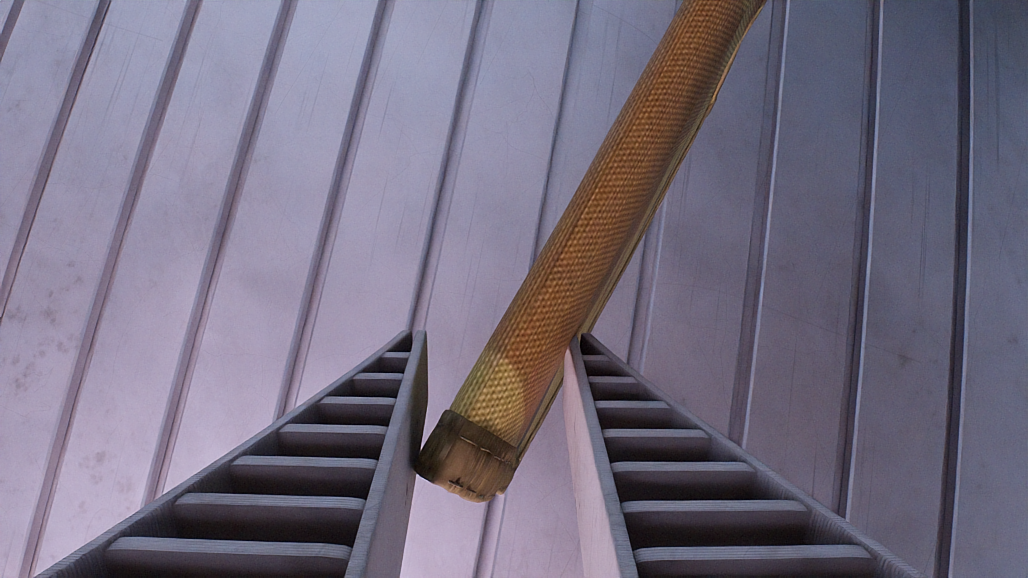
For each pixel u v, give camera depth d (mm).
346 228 440
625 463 86
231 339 425
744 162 449
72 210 443
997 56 466
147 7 475
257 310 429
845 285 431
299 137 453
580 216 108
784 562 70
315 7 474
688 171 447
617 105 457
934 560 396
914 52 466
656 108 113
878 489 405
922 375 419
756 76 462
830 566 70
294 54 466
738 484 86
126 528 71
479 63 466
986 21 472
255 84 462
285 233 439
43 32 472
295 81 462
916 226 439
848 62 464
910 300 429
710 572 70
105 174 448
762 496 85
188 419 415
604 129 454
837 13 472
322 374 421
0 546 399
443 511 404
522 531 401
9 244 439
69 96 467
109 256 440
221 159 450
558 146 464
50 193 446
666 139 117
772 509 78
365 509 76
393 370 115
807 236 438
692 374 420
